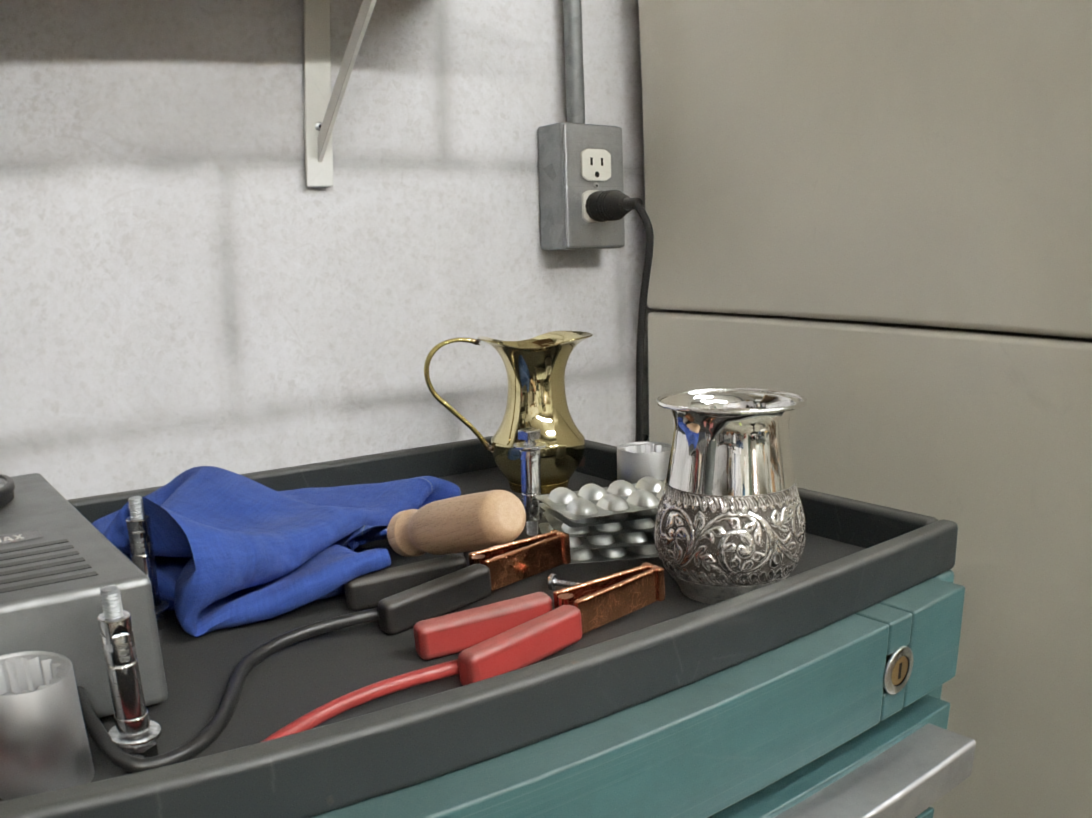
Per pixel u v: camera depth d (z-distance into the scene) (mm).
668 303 929
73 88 648
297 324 780
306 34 744
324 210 782
